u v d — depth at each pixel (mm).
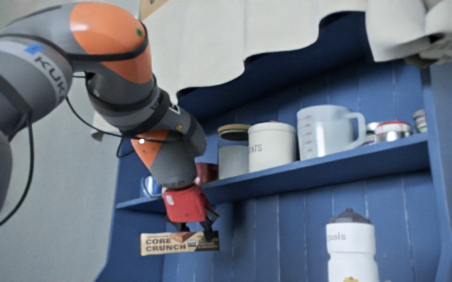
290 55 1228
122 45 875
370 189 1125
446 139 825
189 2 1474
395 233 1052
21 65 714
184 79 1305
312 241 1222
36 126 1762
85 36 858
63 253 1696
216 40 1317
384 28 753
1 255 1597
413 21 727
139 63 923
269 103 1477
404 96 1114
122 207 1662
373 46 788
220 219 1532
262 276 1331
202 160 1688
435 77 857
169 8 1585
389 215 1073
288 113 1400
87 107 1884
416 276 997
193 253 1601
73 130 1830
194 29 1360
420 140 841
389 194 1084
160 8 1634
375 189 1115
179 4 1537
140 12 1853
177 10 1540
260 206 1401
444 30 685
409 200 1044
